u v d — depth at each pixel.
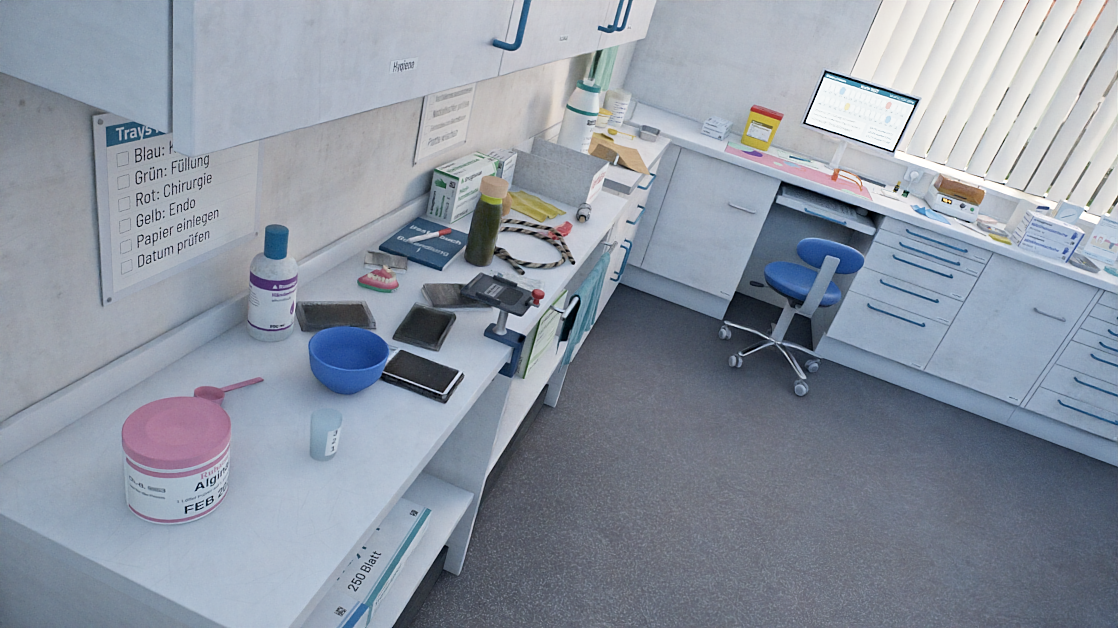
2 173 0.695
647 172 2.626
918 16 3.412
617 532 2.167
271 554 0.794
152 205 0.896
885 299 3.368
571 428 2.568
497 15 0.930
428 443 1.024
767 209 3.364
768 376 3.305
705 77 3.713
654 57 3.747
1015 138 3.478
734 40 3.602
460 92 1.720
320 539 0.829
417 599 1.692
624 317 3.457
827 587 2.189
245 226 1.098
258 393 1.023
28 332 0.791
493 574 1.909
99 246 0.841
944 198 3.344
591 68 2.681
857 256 2.955
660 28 3.682
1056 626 2.294
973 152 3.705
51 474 0.809
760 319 3.857
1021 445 3.351
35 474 0.803
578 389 2.802
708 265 3.558
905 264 3.279
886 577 2.297
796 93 3.615
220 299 1.112
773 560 2.234
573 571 1.989
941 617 2.198
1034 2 3.229
